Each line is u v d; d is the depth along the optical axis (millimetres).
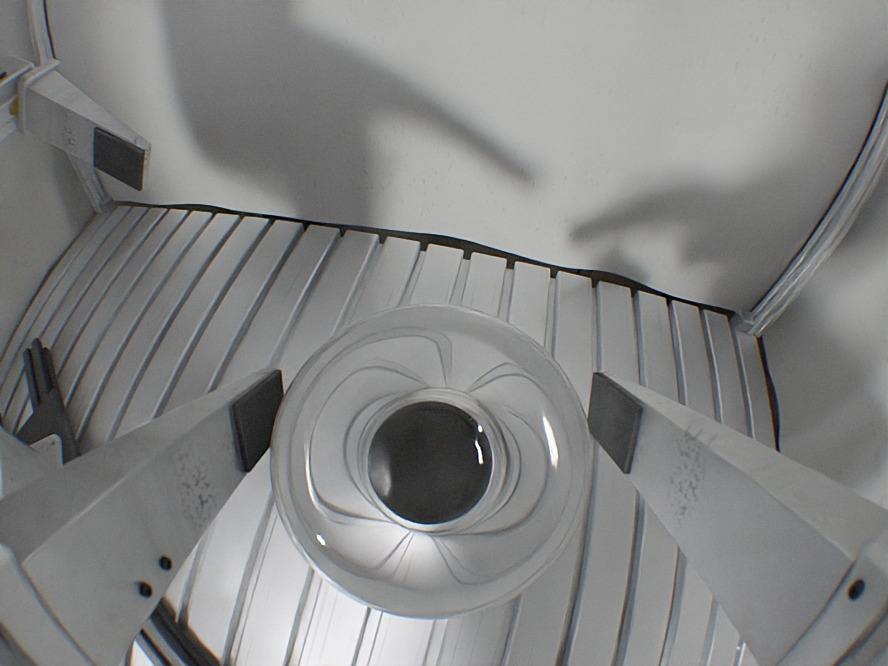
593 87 226
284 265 373
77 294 327
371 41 232
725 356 322
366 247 374
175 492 60
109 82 257
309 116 291
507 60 231
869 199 164
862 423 164
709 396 297
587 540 237
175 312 326
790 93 160
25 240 291
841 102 136
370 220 384
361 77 259
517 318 334
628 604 208
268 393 108
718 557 51
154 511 52
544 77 232
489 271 363
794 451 244
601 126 248
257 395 100
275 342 309
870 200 163
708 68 185
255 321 320
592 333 331
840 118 147
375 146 312
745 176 233
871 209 163
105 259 360
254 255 364
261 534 228
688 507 65
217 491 77
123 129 102
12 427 222
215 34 226
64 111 88
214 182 376
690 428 71
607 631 191
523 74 236
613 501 247
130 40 221
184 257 361
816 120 163
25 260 298
